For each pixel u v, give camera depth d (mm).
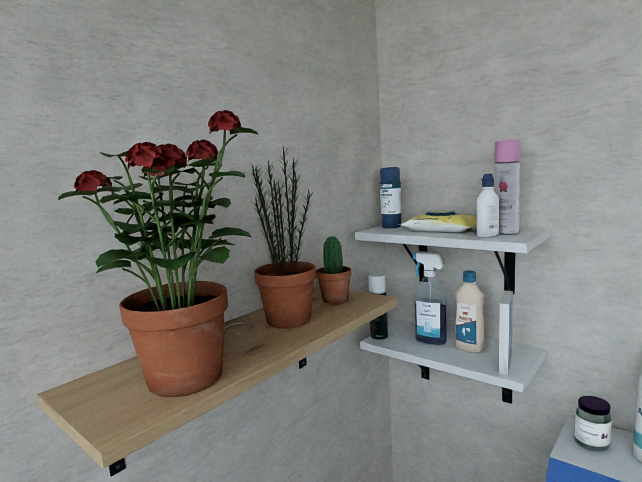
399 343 1248
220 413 948
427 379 1401
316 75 1116
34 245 653
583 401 999
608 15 935
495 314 1221
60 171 674
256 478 1045
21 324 646
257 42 960
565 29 992
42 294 666
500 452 1283
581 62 984
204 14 852
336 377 1268
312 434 1200
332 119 1177
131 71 749
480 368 1069
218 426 946
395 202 1237
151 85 779
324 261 1017
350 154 1249
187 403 615
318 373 1202
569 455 972
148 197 577
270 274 949
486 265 1214
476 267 1234
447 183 1247
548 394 1163
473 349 1151
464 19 1135
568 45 994
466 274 1135
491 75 1117
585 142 1007
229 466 977
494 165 1042
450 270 1288
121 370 733
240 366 721
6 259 626
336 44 1169
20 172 632
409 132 1296
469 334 1149
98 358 738
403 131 1309
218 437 948
